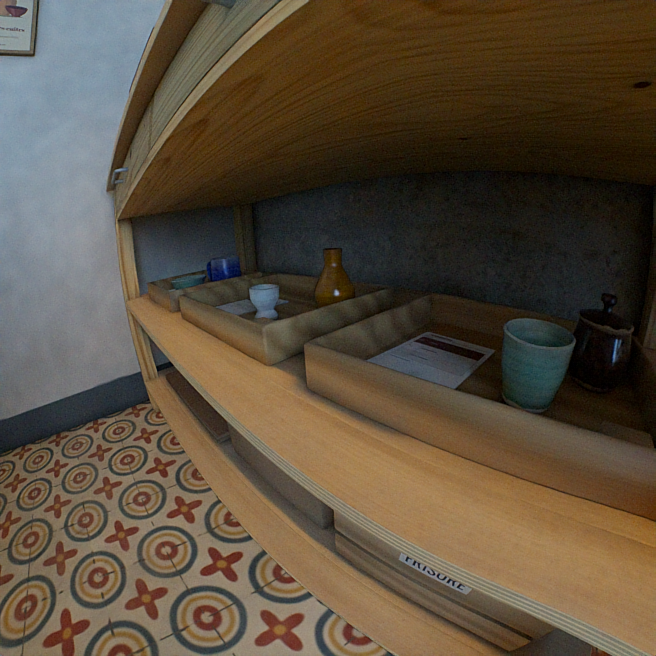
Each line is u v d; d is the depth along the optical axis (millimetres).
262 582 419
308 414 255
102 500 557
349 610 271
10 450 621
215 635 285
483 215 542
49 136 555
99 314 899
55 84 484
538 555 91
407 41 114
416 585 254
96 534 443
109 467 691
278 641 289
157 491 638
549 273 464
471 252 589
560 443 125
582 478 112
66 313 796
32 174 559
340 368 251
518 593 76
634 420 146
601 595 54
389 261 763
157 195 573
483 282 588
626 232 306
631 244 303
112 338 953
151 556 434
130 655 206
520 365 193
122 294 954
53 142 575
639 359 182
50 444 722
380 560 300
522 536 107
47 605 229
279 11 93
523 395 197
